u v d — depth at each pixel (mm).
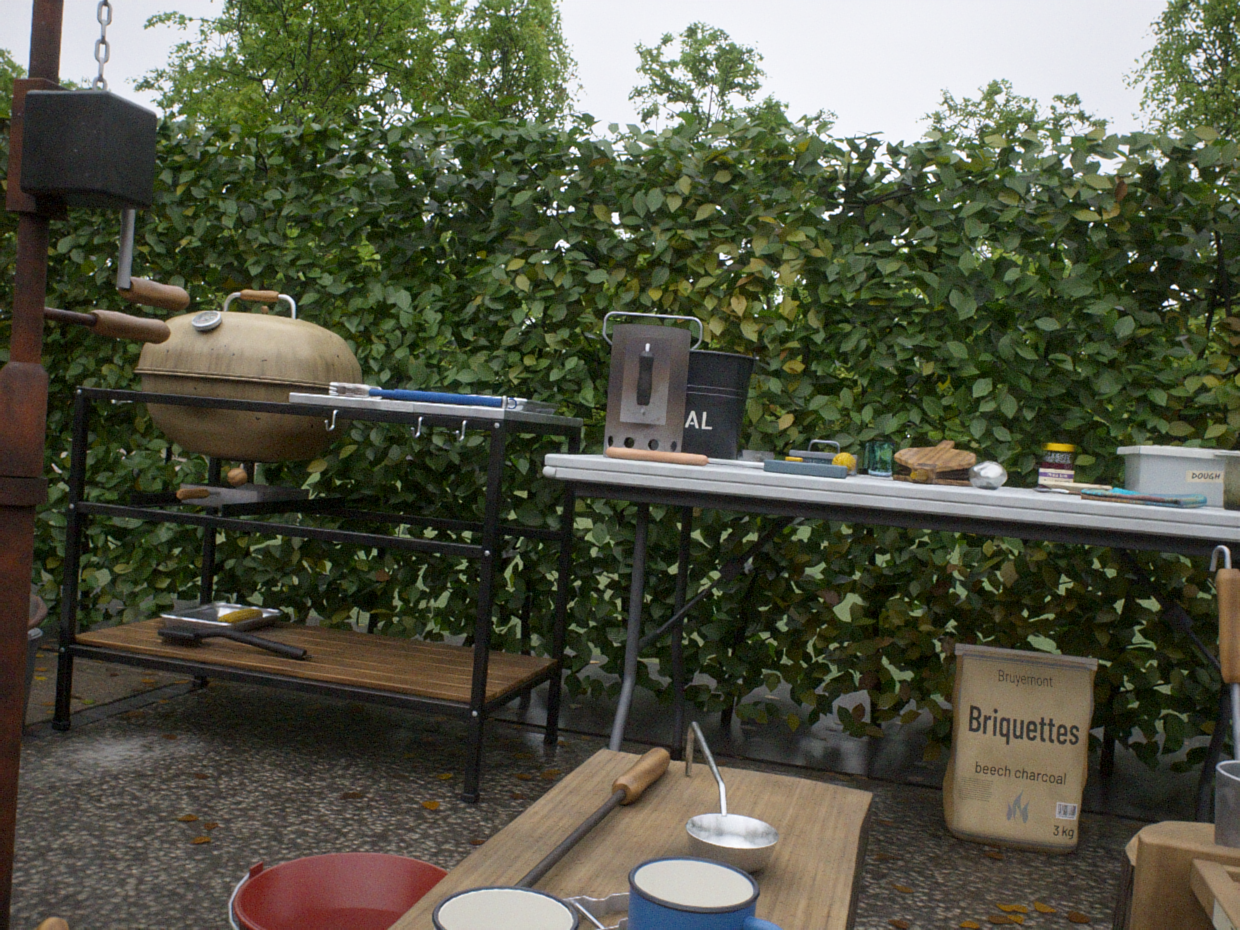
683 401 2272
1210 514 1814
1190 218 2796
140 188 1054
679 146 3156
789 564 2862
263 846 2011
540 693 3327
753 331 2846
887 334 2834
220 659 2517
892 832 2359
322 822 2152
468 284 3314
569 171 3105
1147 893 886
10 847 1086
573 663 3020
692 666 2921
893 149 2847
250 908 1271
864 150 2847
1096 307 2632
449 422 2333
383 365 3184
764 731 3093
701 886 755
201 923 1695
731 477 2023
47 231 1070
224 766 2438
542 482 3078
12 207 1051
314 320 3269
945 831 2393
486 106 20616
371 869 1383
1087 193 2615
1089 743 2891
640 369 2140
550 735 2826
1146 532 1843
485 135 3177
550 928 674
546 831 1007
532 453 3053
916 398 2948
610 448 2209
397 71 22601
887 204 2934
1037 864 2237
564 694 3339
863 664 2841
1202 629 2579
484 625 2315
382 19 22747
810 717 2915
